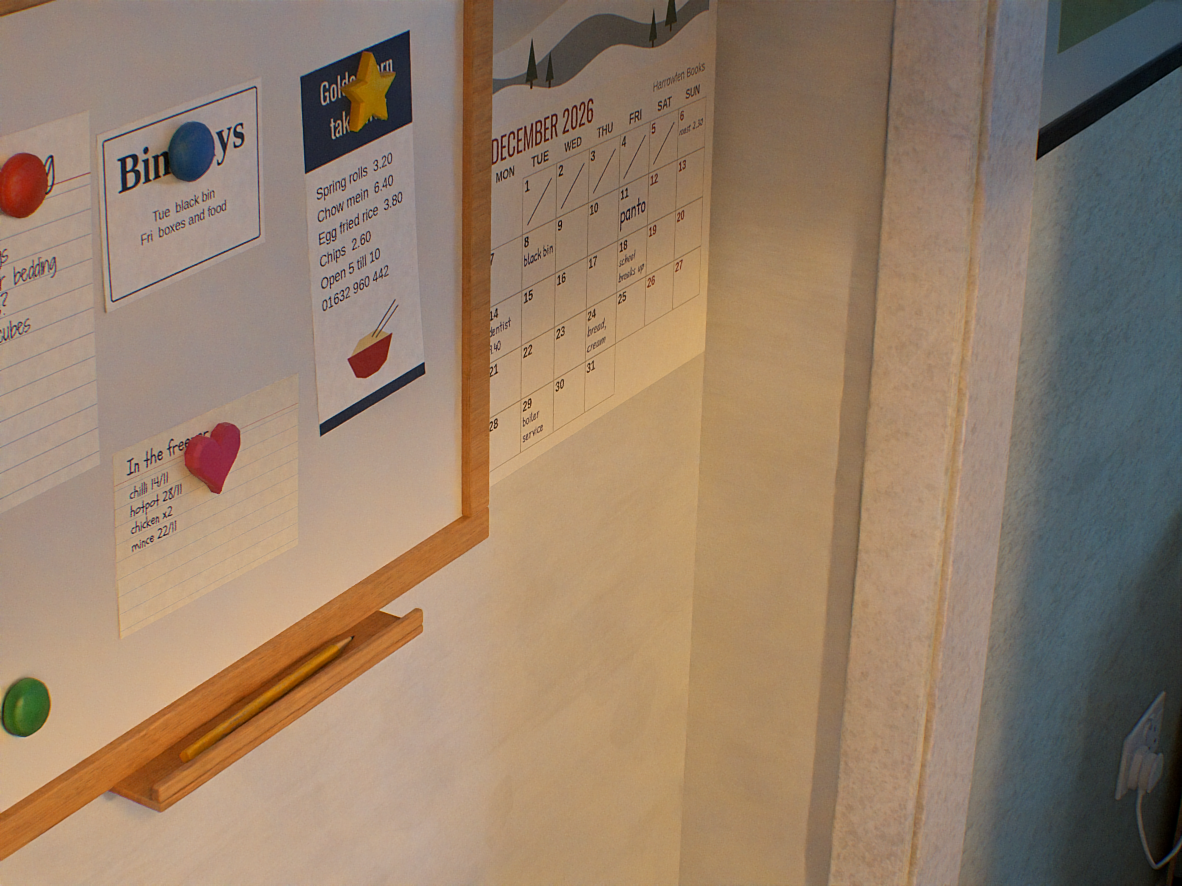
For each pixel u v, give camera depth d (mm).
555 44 1421
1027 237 1645
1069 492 2275
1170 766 3021
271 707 1249
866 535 1677
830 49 1571
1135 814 2905
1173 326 2489
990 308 1609
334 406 1298
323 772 1397
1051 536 2256
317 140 1225
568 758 1679
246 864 1346
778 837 1836
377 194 1285
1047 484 2203
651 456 1679
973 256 1569
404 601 1433
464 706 1528
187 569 1214
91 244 1088
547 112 1432
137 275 1122
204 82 1132
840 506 1697
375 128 1268
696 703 1832
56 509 1112
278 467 1265
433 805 1523
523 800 1633
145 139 1103
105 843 1222
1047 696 2385
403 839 1500
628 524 1673
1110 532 2450
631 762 1773
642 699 1763
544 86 1422
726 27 1607
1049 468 2196
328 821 1415
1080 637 2444
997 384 1660
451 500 1433
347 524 1339
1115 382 2332
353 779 1429
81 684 1159
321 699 1284
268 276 1218
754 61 1605
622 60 1497
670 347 1651
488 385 1426
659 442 1685
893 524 1662
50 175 1050
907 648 1692
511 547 1533
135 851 1247
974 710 1799
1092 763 2631
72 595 1137
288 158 1207
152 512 1178
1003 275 1617
